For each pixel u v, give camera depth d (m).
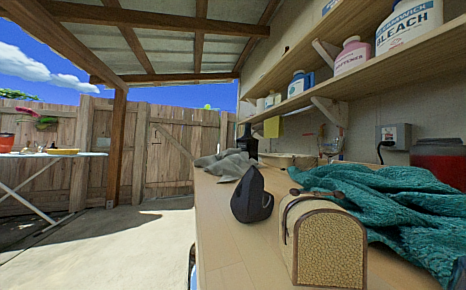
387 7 0.420
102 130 1.562
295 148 0.900
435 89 0.387
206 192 0.235
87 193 1.475
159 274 0.744
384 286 0.081
